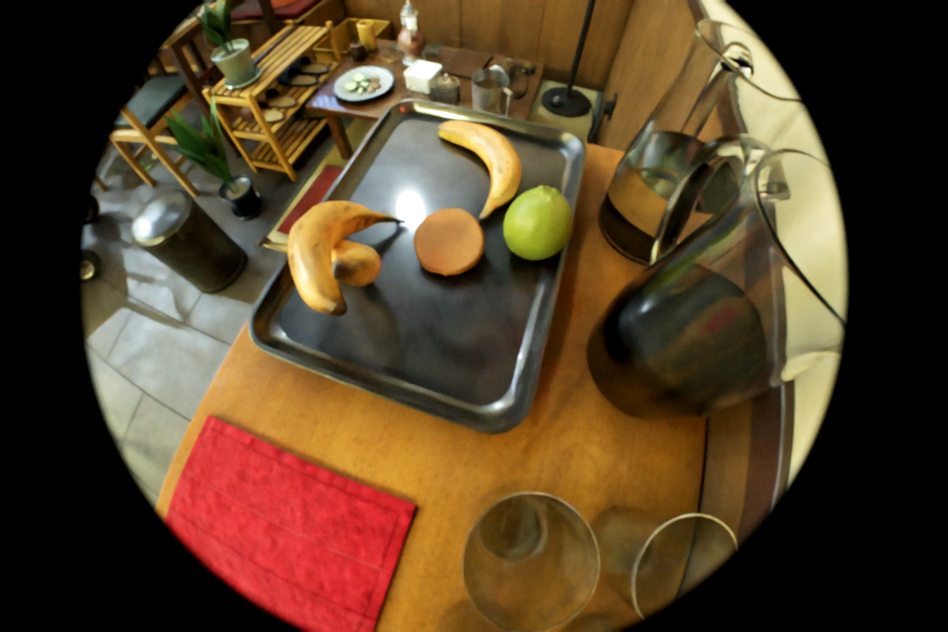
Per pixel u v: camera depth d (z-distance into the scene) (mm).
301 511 241
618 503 248
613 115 1298
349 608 209
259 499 244
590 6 1344
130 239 1407
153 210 983
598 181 405
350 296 315
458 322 303
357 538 234
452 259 313
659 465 260
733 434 240
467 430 276
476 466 263
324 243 249
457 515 246
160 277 1308
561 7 1553
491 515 246
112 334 1182
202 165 1160
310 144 1668
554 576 225
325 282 221
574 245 361
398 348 292
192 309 1240
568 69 1830
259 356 304
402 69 1410
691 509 243
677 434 271
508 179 345
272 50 1323
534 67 1381
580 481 257
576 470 261
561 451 268
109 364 1121
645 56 935
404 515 242
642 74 928
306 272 222
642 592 215
